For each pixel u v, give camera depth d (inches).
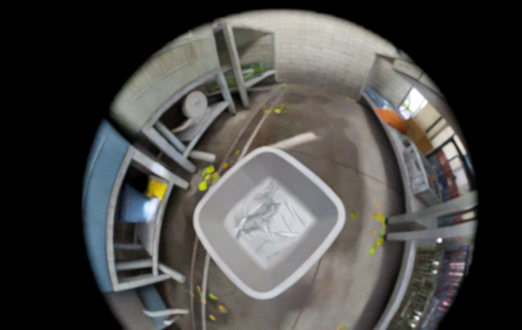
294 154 22.95
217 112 20.38
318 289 16.69
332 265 17.68
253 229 17.70
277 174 18.73
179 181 17.95
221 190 14.50
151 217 13.64
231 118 27.74
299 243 17.25
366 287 15.76
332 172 21.77
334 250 18.31
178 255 18.36
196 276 17.37
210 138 25.85
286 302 16.27
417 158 9.06
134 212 9.21
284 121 25.97
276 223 18.80
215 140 25.40
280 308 15.94
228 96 19.88
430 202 8.98
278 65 25.24
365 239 18.38
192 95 11.73
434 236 4.76
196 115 16.94
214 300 16.15
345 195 20.59
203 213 13.84
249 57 19.26
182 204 21.26
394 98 16.30
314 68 23.55
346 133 24.88
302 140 23.97
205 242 11.82
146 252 18.06
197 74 6.70
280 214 19.12
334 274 17.23
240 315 15.41
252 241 17.73
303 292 16.68
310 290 16.86
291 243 17.96
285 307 15.98
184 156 17.31
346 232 18.95
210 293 16.55
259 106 28.83
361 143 24.07
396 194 20.31
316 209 17.23
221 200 15.70
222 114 29.09
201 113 18.02
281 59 21.14
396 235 14.09
